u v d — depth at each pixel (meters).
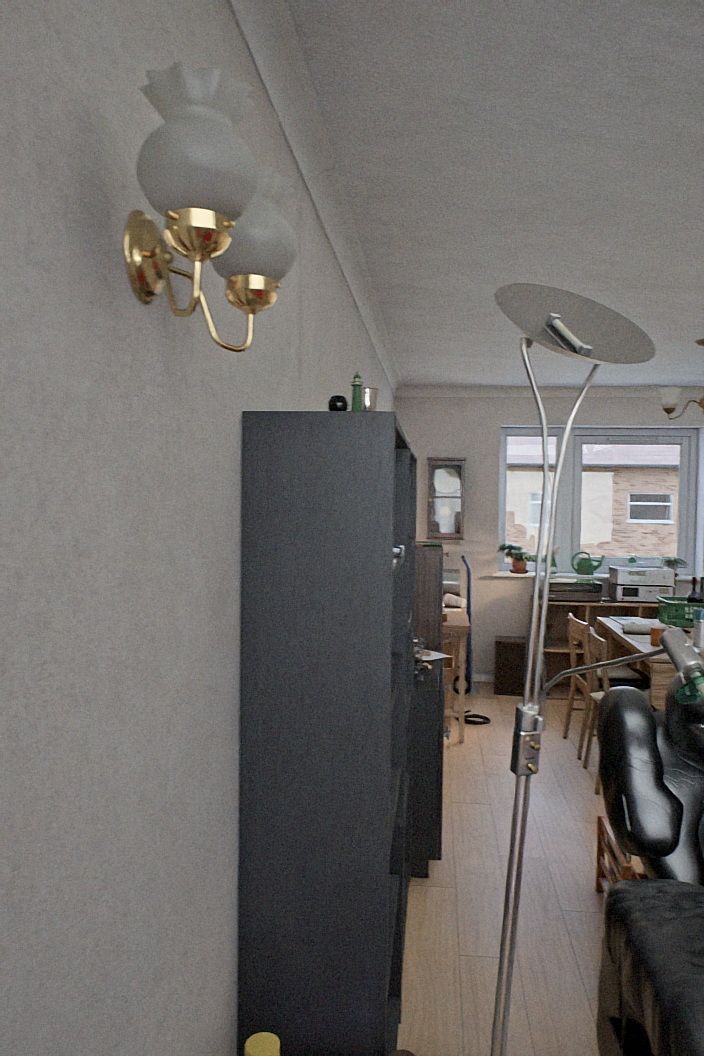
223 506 1.296
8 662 0.649
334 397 1.572
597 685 4.301
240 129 1.362
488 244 2.689
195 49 1.108
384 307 3.609
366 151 1.975
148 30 0.931
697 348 4.488
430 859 3.060
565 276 3.065
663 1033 1.373
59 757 0.741
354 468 1.384
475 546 6.270
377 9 1.397
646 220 2.437
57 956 0.744
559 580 6.212
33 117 0.673
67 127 0.735
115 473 0.858
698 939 1.507
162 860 1.031
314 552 1.398
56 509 0.726
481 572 6.273
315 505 1.394
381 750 1.399
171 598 1.048
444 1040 2.155
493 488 6.237
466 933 2.684
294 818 1.421
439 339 4.328
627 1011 1.753
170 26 1.006
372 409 2.623
